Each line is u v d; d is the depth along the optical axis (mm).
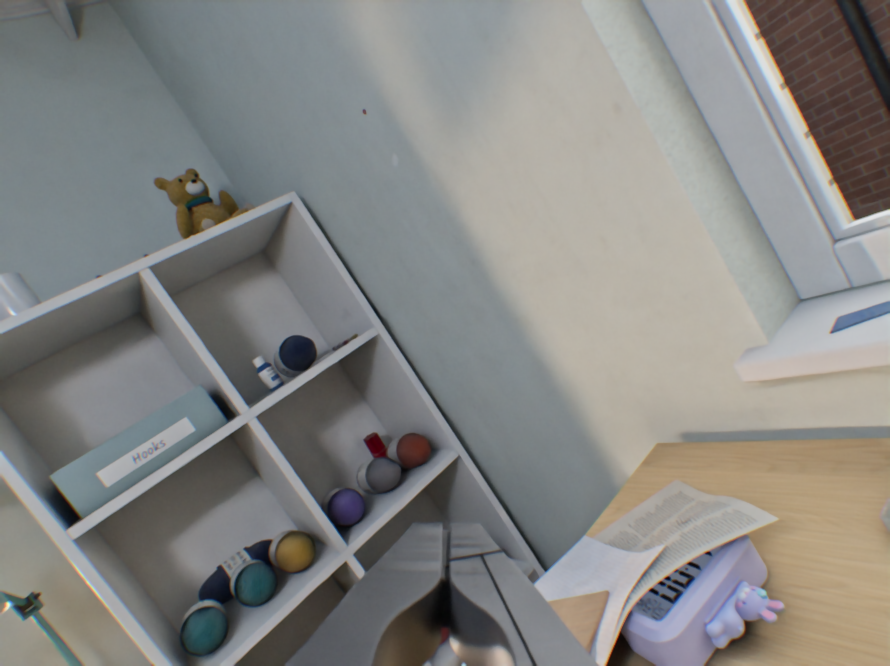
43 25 1281
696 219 573
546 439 1011
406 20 709
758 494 556
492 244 825
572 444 959
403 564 129
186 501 1214
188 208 1162
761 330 590
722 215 594
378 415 1460
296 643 1273
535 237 753
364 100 858
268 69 1008
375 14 743
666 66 593
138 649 1149
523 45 608
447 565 131
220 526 1238
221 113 1249
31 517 1102
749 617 412
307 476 1356
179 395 1246
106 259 1254
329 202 1114
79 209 1246
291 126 1059
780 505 526
